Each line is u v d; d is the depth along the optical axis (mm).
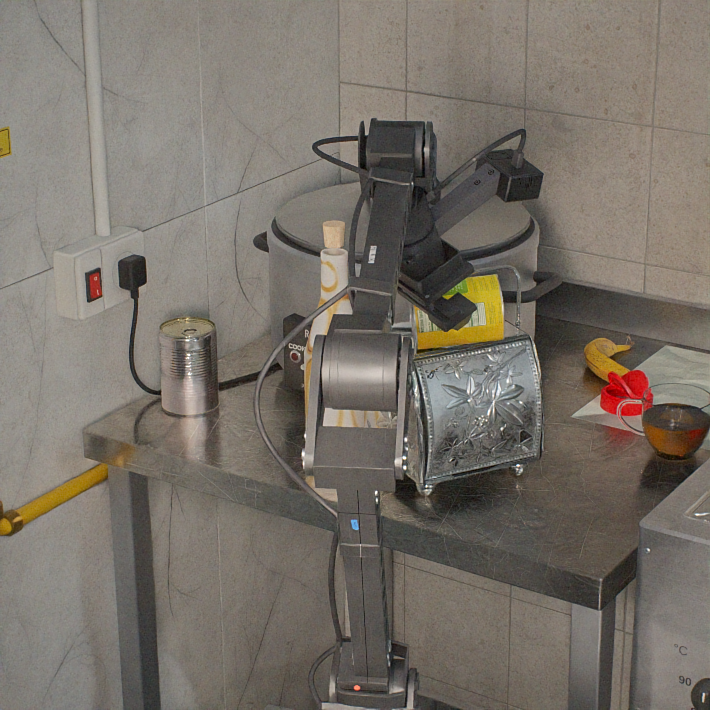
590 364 2401
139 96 2337
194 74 2425
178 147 2427
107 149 2304
